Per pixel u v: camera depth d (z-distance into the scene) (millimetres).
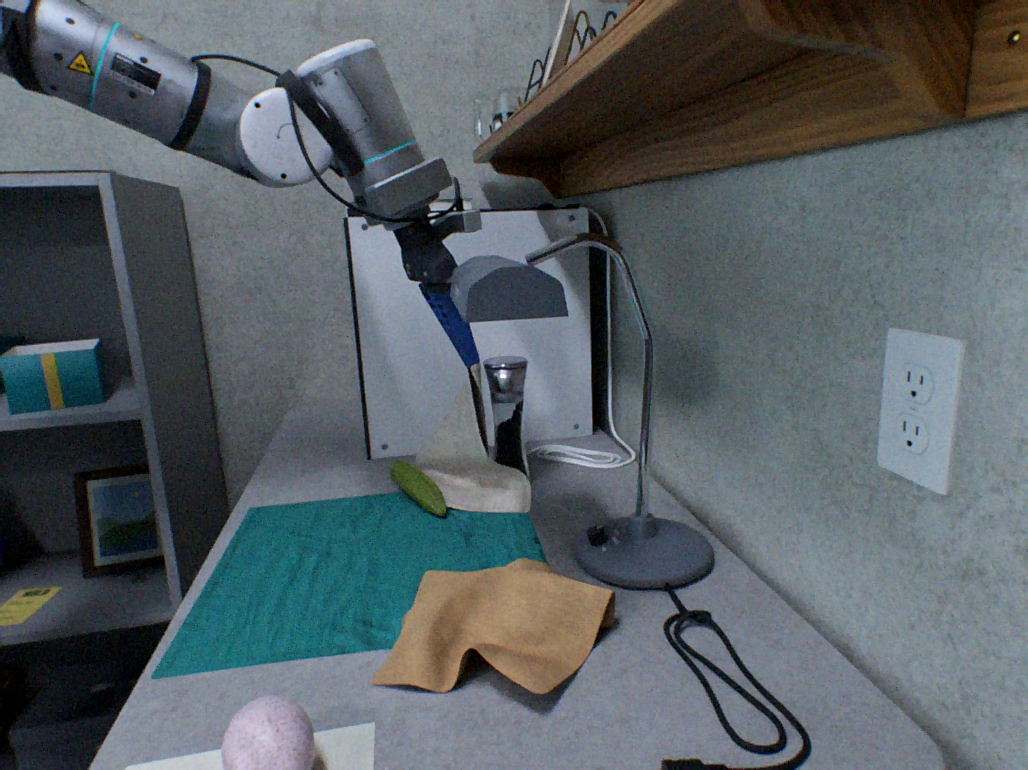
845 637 633
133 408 1156
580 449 1148
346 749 516
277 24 1393
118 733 547
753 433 763
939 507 508
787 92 624
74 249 1383
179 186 1423
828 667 585
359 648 636
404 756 506
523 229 1130
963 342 474
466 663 585
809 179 628
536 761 496
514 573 669
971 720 499
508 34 1476
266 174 749
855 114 539
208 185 1432
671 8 449
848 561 618
